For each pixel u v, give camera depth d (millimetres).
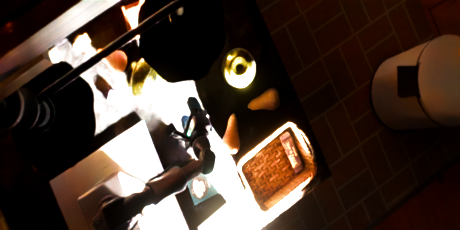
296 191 2008
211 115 2106
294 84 3082
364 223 3084
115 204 1427
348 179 3086
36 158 1279
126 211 1435
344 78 3108
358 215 3083
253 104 2090
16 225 2026
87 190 2044
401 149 3120
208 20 1290
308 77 3091
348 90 3107
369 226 3083
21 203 2031
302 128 2133
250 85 2123
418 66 2440
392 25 3146
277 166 2111
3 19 306
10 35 308
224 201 2097
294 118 2132
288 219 3049
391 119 2930
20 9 307
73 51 2072
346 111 3101
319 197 3068
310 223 3058
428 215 3118
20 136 1271
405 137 3125
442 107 2428
